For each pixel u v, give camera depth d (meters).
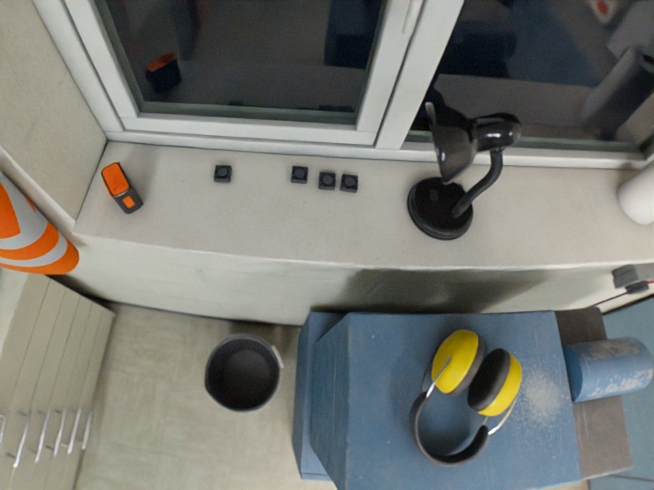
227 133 0.775
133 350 1.470
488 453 0.389
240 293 1.037
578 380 0.448
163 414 1.299
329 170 0.762
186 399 1.339
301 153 0.790
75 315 1.193
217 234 0.681
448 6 0.471
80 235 0.687
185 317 1.567
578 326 0.575
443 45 0.524
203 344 1.488
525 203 0.680
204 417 1.293
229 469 1.160
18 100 0.531
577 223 0.638
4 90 0.498
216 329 1.530
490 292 0.857
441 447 0.405
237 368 1.417
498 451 0.388
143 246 0.676
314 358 0.936
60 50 0.620
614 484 0.782
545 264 0.594
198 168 0.778
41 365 0.973
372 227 0.675
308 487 1.105
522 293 0.865
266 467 1.162
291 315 1.262
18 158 0.536
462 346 0.432
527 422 0.406
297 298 1.017
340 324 0.602
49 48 0.600
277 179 0.753
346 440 0.428
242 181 0.754
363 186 0.733
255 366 1.420
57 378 1.049
